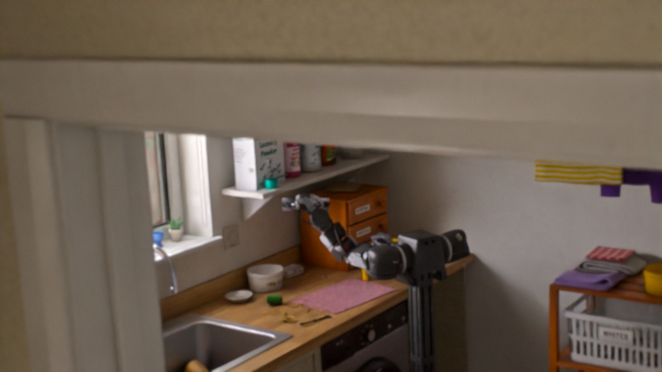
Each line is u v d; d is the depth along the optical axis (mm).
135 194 1136
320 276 4166
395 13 778
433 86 751
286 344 3412
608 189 3678
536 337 4314
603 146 688
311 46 830
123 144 1100
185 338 3624
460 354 4529
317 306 3777
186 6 902
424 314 3458
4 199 1112
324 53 824
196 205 3933
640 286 3694
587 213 4071
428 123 761
